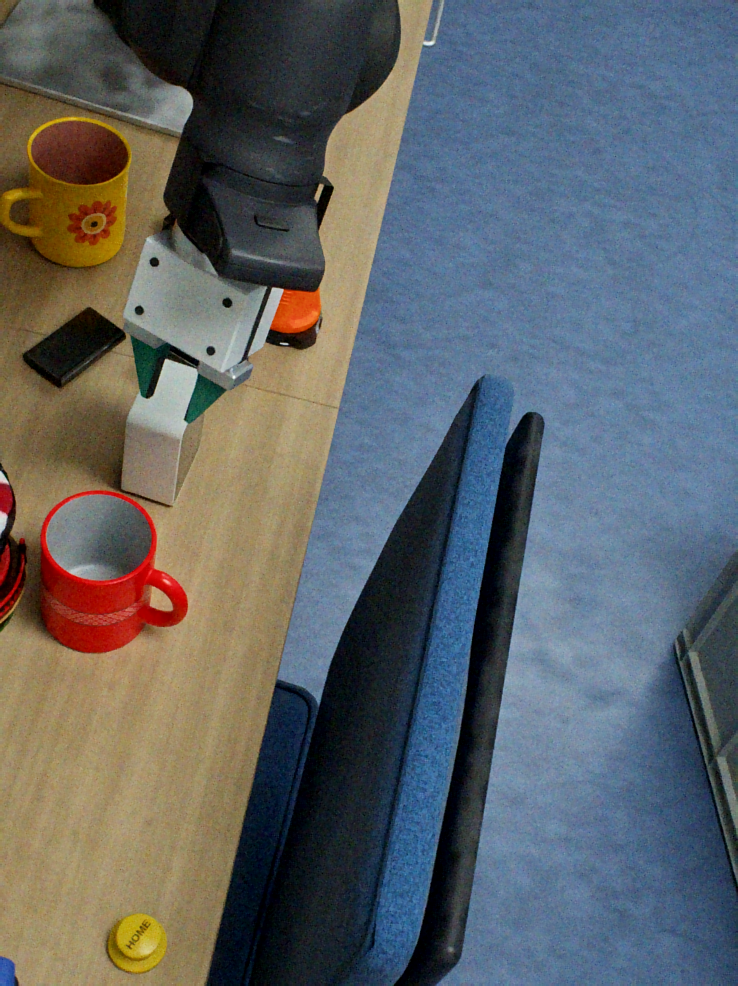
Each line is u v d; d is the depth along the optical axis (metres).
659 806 1.930
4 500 0.974
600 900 1.834
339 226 1.378
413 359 2.327
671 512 2.239
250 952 1.253
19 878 0.950
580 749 1.958
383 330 2.353
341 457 2.179
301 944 0.897
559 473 2.243
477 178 2.623
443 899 0.782
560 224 2.592
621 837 1.892
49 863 0.960
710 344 2.481
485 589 0.933
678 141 2.803
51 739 1.013
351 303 1.321
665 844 1.898
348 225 1.381
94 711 1.031
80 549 1.078
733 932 1.842
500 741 1.942
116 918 0.947
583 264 2.540
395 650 0.926
